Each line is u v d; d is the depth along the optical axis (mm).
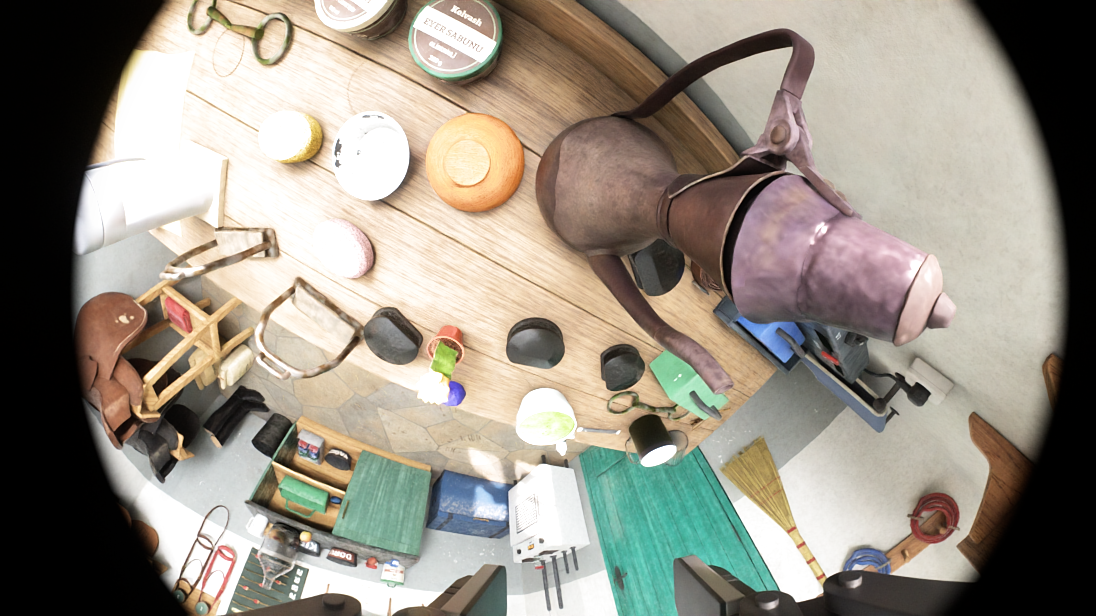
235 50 135
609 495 1605
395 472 1599
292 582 722
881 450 577
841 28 72
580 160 208
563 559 1550
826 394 876
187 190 152
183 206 153
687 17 146
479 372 433
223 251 232
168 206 130
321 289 317
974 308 106
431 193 299
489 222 329
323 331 346
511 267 362
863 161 140
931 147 77
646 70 217
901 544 333
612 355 453
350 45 193
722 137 259
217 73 137
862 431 675
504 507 1930
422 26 180
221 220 224
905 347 280
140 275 425
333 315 320
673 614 799
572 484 1862
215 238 233
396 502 1417
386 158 264
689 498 1167
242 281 275
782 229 65
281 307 312
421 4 192
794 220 62
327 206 272
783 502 759
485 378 441
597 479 1776
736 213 127
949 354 173
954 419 225
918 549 276
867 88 90
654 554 1105
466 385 441
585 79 269
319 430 1463
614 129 209
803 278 61
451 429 1700
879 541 408
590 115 291
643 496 1398
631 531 1308
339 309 332
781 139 72
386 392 1464
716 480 1110
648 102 172
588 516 1636
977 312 103
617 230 201
